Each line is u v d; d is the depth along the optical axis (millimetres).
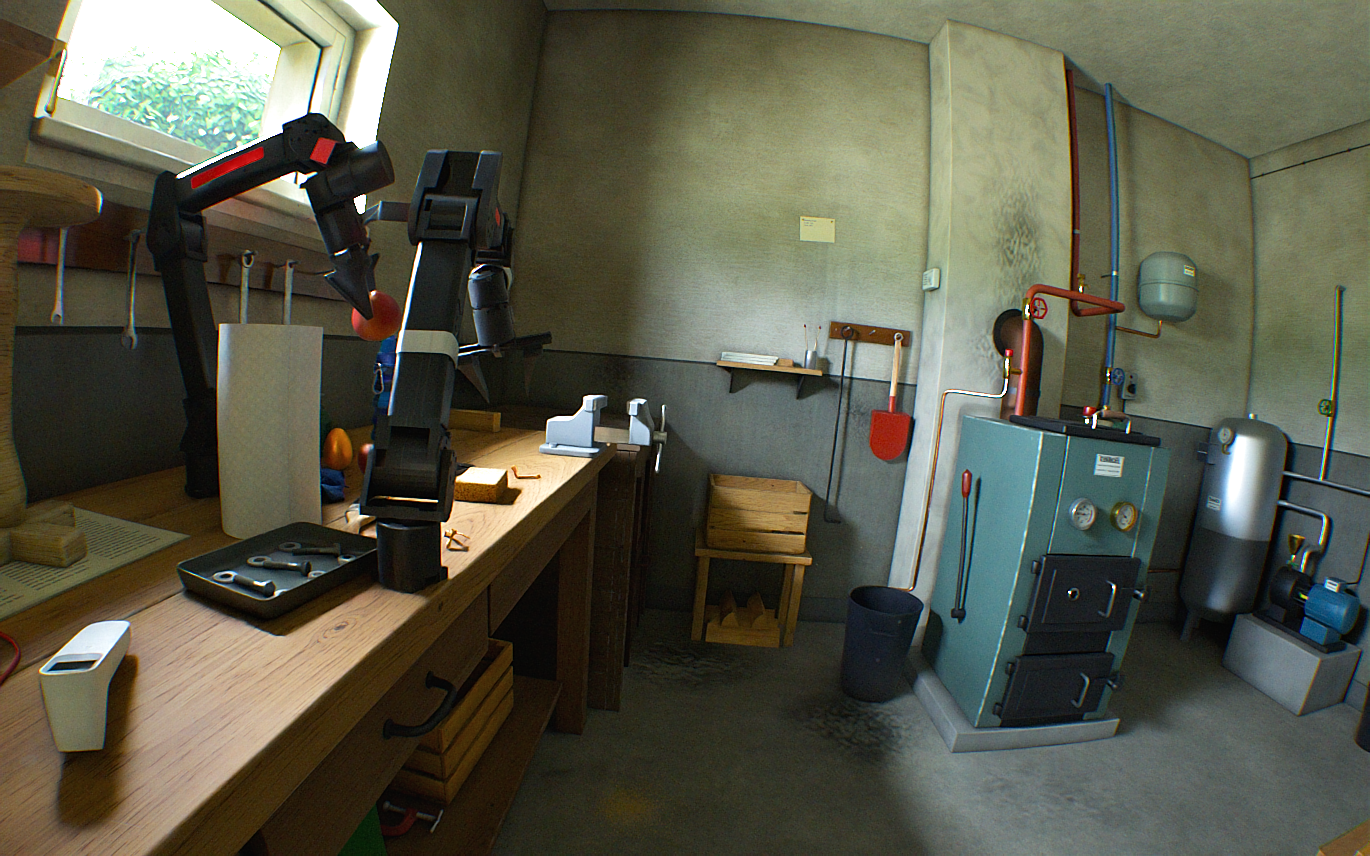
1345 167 1442
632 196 2386
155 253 569
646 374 2480
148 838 155
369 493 501
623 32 2285
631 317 2453
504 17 1836
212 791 200
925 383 2321
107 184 539
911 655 2094
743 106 2310
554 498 922
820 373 2295
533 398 2517
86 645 225
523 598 1722
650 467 2229
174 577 407
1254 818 968
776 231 2377
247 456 518
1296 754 1172
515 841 1143
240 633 351
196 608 367
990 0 1757
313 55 1214
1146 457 1438
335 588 461
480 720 1174
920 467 2305
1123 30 1624
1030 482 1487
